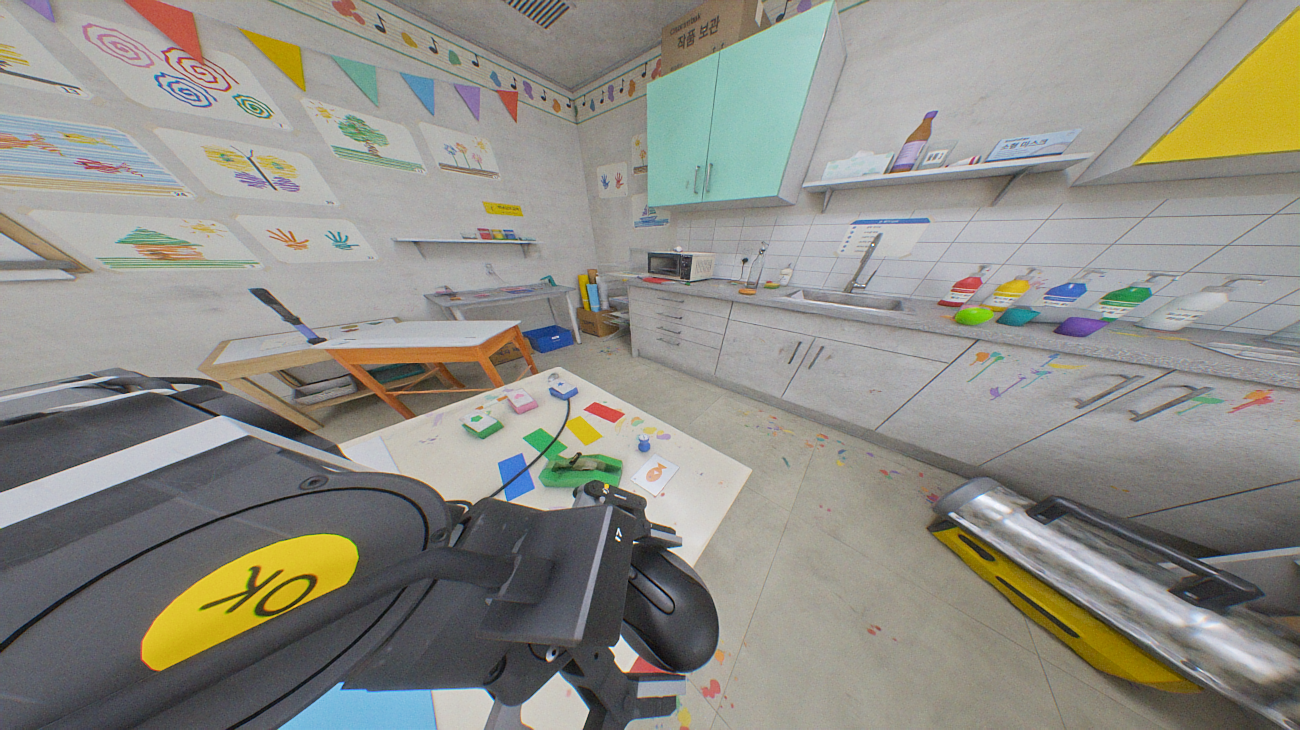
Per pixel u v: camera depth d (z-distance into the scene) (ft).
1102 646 1.807
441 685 0.289
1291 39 1.526
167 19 2.678
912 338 2.910
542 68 4.922
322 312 4.463
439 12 3.759
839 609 2.198
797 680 1.832
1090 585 1.815
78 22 2.463
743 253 5.167
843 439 4.157
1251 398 1.861
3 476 0.205
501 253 6.111
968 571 2.480
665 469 1.692
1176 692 1.714
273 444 0.222
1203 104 1.745
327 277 4.323
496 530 0.375
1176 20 2.064
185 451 0.200
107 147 2.777
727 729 1.641
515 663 0.335
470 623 0.299
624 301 6.749
